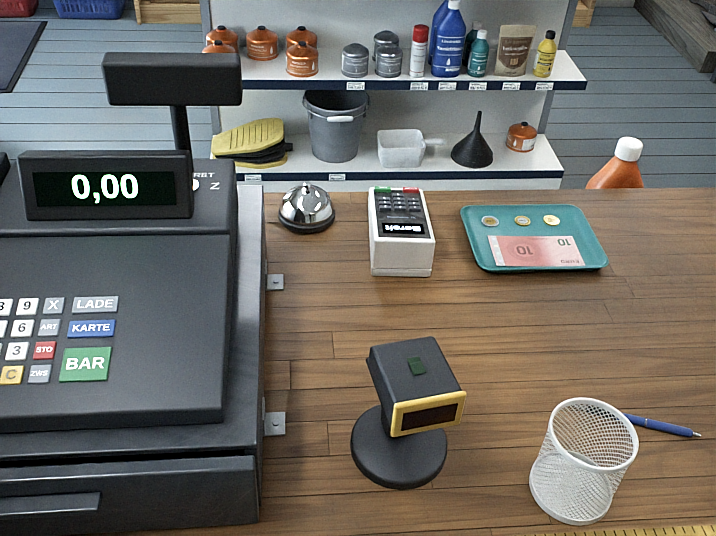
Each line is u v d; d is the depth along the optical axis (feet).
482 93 8.824
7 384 2.073
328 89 7.684
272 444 2.486
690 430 2.581
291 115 8.796
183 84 2.424
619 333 2.983
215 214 2.508
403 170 8.449
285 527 2.254
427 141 8.450
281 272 3.175
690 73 12.005
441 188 8.632
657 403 2.708
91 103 10.300
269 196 3.613
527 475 2.440
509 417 2.624
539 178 8.641
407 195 3.440
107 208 2.435
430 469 2.389
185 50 11.789
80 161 2.371
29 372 2.102
